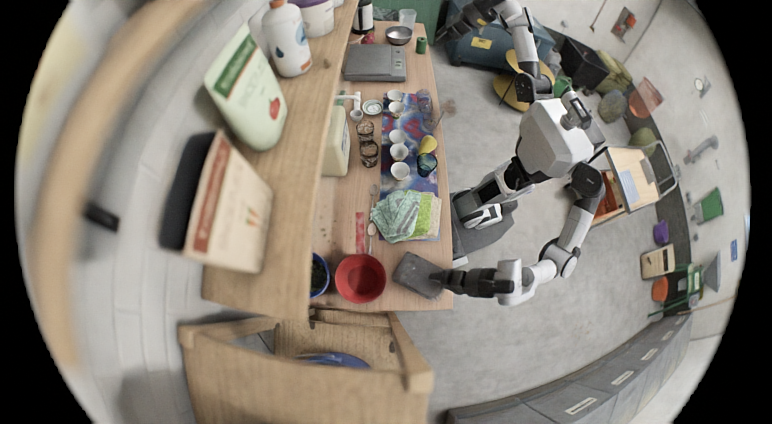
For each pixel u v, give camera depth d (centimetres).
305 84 55.8
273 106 44.1
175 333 26.2
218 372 24.5
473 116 223.5
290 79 56.8
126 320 15.8
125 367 11.4
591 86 235.0
